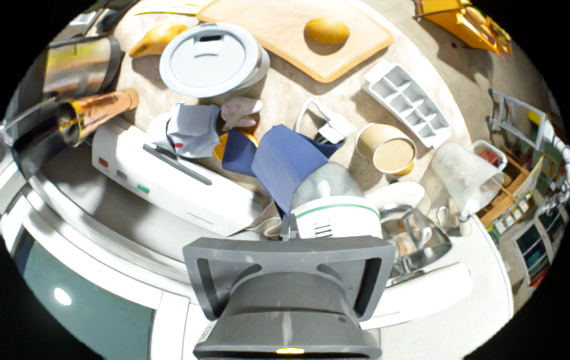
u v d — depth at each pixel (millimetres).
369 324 177
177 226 351
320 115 264
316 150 274
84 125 124
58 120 101
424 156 305
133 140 242
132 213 291
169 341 153
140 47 128
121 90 196
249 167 292
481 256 328
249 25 147
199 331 235
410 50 164
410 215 266
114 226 242
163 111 253
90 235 214
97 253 230
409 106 230
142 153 247
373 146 243
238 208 325
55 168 176
